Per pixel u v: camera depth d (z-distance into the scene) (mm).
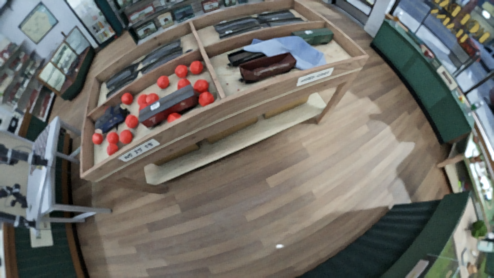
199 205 1167
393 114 1404
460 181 840
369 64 1703
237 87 678
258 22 875
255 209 1148
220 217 1131
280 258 988
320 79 675
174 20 2083
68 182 1157
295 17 849
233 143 1160
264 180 1229
